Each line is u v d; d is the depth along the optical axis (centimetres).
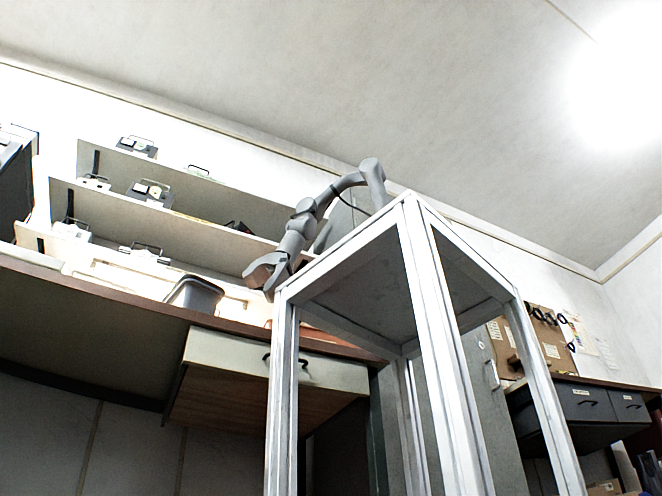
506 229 346.1
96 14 195.7
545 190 314.0
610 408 158.6
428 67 237.0
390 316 94.9
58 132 180.2
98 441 109.1
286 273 108.4
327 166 274.9
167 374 108.8
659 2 196.0
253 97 246.9
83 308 84.1
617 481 156.0
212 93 242.5
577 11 206.7
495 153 286.4
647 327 324.8
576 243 364.6
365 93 249.3
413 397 96.3
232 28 212.9
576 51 226.3
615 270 373.5
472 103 256.0
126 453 111.2
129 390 117.8
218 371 87.8
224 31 213.8
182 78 232.9
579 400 151.3
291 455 62.1
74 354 100.3
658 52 221.7
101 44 209.6
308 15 210.7
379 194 109.9
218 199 179.6
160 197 156.0
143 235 156.7
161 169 165.2
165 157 206.6
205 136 234.5
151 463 113.1
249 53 225.2
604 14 206.4
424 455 86.5
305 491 124.5
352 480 110.8
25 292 79.1
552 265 350.5
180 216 150.6
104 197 140.8
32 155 131.6
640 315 335.2
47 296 80.4
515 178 304.2
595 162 293.2
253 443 134.0
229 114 254.6
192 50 220.3
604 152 285.9
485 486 37.6
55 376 109.6
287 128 265.4
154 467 112.7
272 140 264.9
